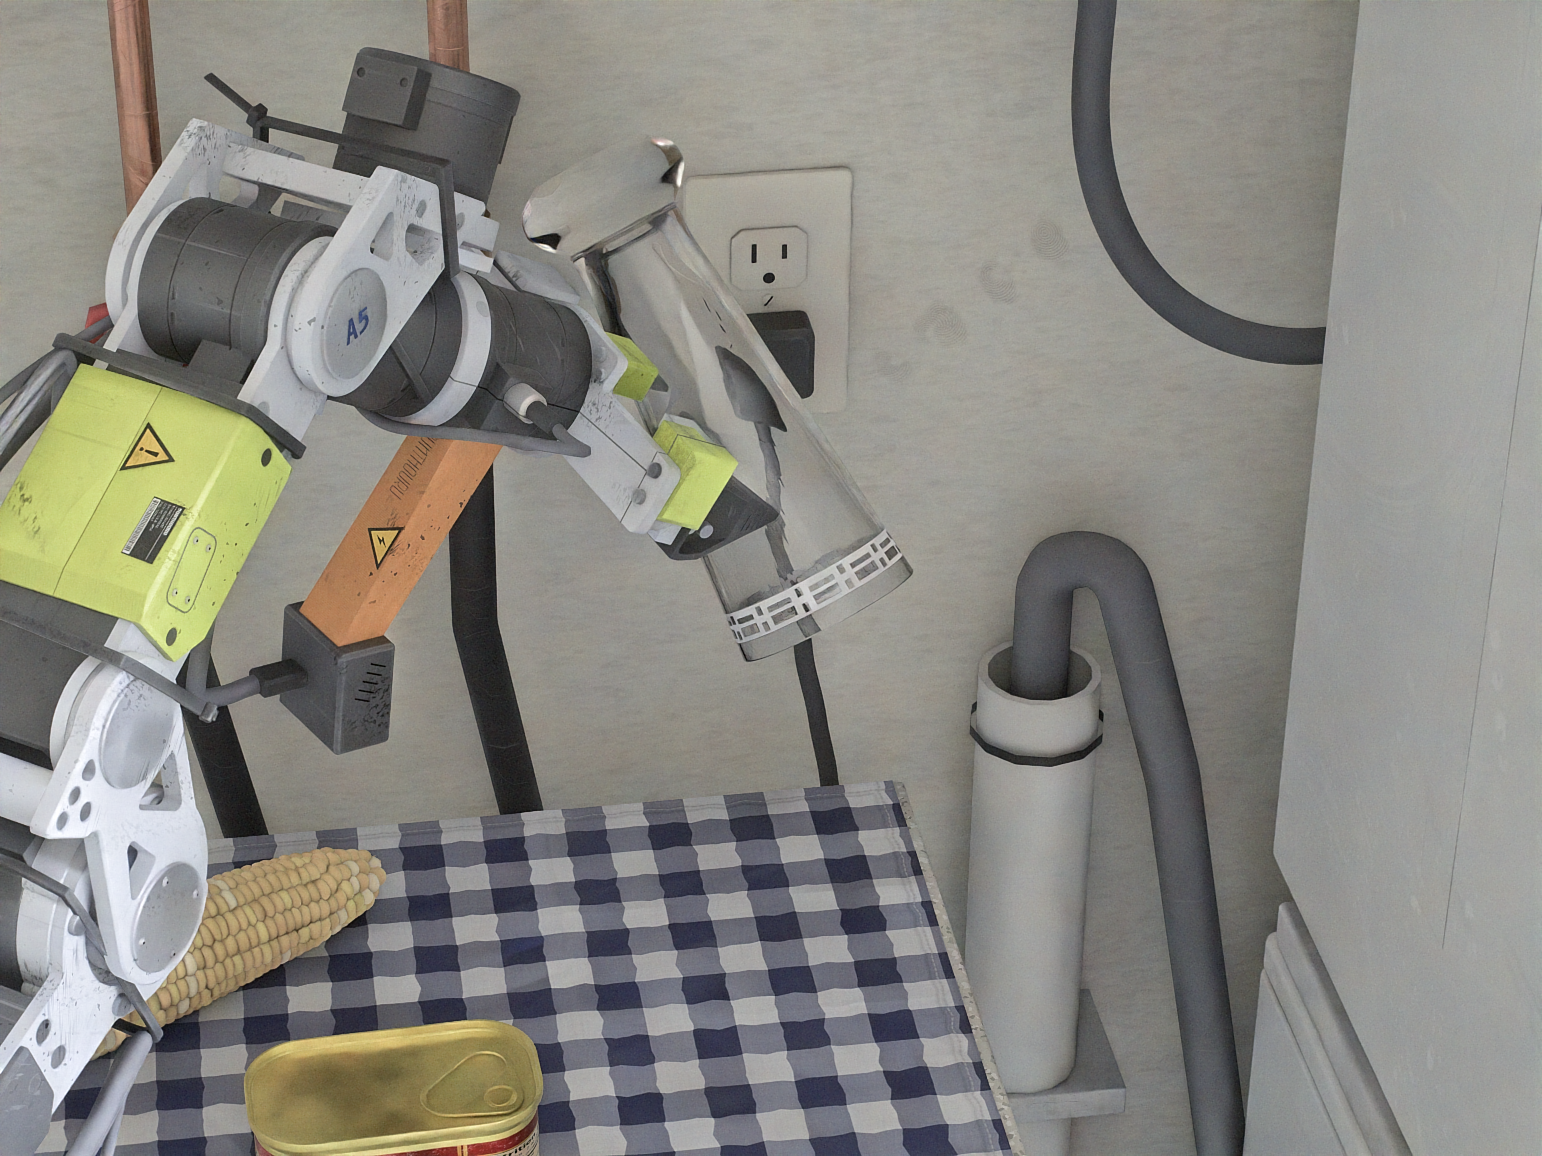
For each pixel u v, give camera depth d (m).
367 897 1.476
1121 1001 1.771
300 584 1.575
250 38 1.441
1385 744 1.390
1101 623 1.652
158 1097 1.403
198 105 1.452
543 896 1.512
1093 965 1.756
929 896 1.515
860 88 1.493
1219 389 1.597
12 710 1.124
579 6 1.455
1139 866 1.729
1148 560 1.638
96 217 1.470
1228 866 1.737
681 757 1.654
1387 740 1.388
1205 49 1.509
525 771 1.594
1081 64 1.419
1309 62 1.520
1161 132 1.526
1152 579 1.644
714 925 1.497
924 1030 1.441
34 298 1.485
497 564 1.585
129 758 1.126
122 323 1.182
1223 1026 1.652
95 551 1.140
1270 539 1.642
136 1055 1.187
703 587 1.608
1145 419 1.599
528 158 1.486
